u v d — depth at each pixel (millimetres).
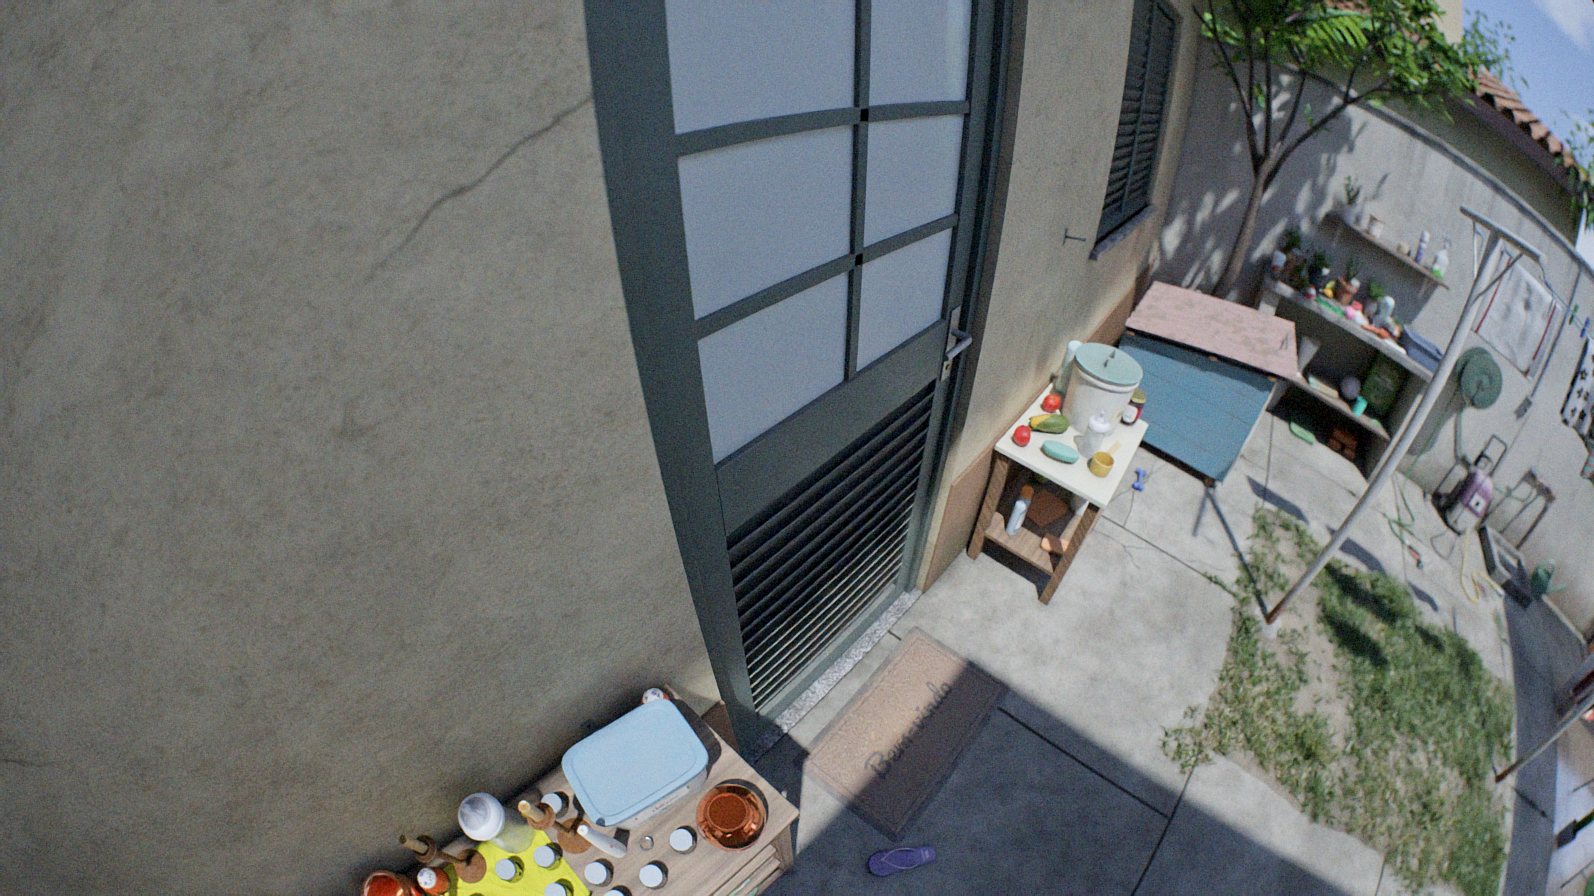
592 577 652
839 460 1137
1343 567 1789
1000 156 986
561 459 541
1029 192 1100
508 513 517
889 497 1440
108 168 117
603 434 569
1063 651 1708
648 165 505
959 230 1036
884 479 1308
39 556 123
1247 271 2701
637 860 641
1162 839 1158
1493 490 1585
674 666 895
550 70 344
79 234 115
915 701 1606
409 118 286
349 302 316
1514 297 623
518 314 435
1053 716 1532
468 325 403
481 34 289
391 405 377
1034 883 1138
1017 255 1198
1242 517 2106
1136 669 1619
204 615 279
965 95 860
